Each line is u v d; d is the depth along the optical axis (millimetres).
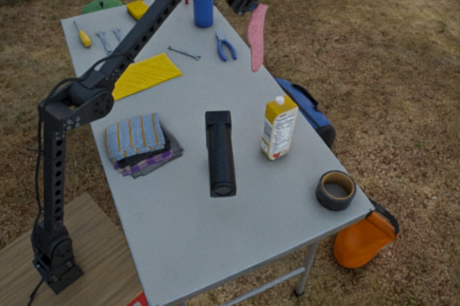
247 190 1022
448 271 1639
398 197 1883
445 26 2907
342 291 1578
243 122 1177
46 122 731
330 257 1674
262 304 1537
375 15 2953
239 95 1253
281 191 1023
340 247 1582
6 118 2139
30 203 1794
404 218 1807
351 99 2323
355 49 2651
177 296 839
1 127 2094
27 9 2875
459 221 1802
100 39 1429
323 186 1037
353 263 1585
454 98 2369
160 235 931
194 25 1501
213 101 1231
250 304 1535
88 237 1088
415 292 1578
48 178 797
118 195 999
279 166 1076
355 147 2081
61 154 778
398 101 2328
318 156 1103
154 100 1227
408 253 1692
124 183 1023
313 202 1004
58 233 893
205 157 1088
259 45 1141
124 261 1047
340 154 2047
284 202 1002
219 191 814
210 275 872
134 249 905
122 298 982
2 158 1957
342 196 1019
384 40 2739
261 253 910
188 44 1421
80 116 738
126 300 980
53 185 801
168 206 984
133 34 807
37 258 861
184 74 1311
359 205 1002
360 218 1001
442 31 2856
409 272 1635
